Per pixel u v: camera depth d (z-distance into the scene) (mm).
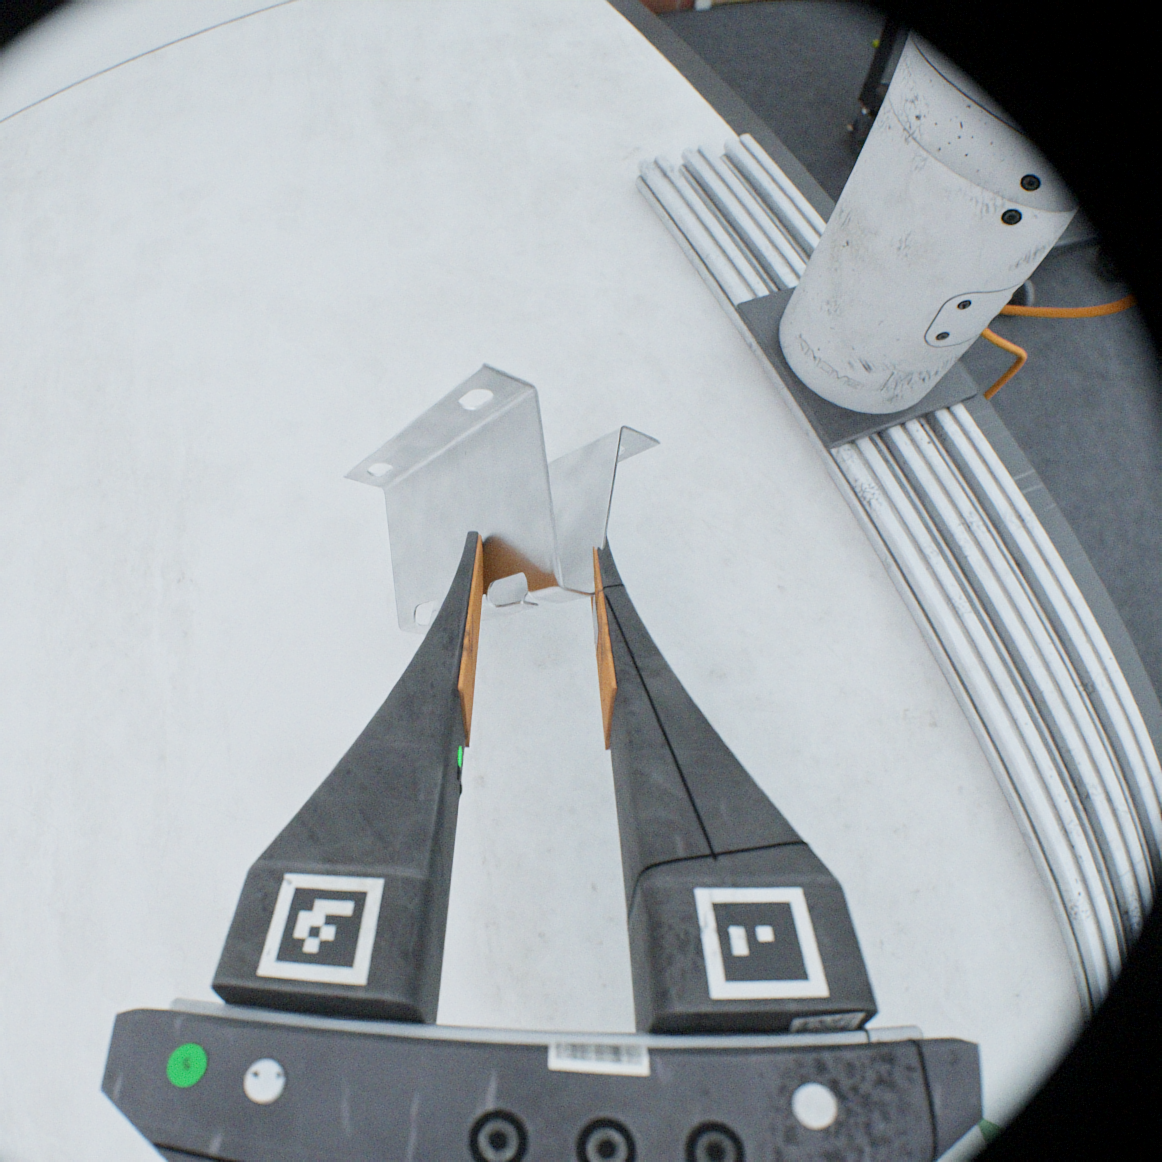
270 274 420
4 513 382
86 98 512
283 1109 80
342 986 98
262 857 117
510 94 458
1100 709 284
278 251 425
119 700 341
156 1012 92
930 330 263
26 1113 280
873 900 284
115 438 391
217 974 101
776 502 344
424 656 158
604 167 427
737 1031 98
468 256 410
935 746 301
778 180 389
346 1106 80
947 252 226
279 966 101
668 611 332
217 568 359
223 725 332
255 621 348
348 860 115
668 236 404
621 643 157
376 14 509
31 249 453
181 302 419
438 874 119
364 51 491
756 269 384
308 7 523
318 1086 82
